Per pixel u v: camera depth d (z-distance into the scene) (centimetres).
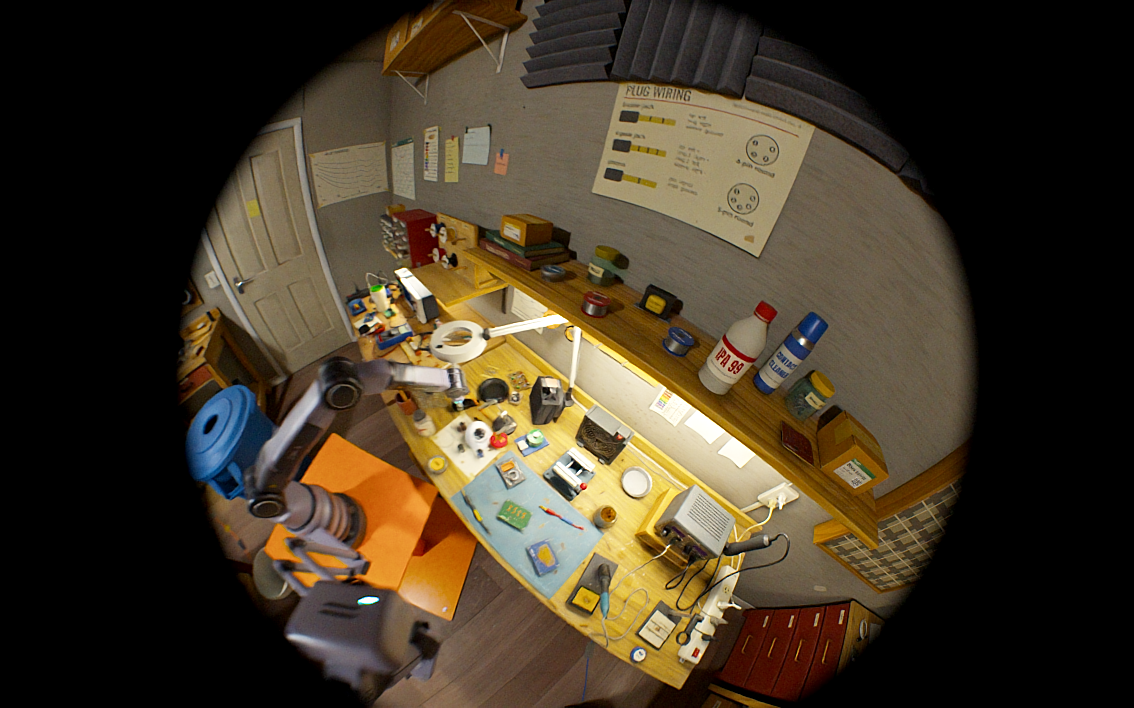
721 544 45.9
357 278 157.1
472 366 96.1
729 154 29.9
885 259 19.9
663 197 42.7
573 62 30.7
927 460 20.1
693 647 36.2
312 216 95.6
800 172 23.7
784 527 57.6
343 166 92.1
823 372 36.8
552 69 33.4
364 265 156.2
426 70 49.9
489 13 20.6
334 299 147.5
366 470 61.9
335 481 54.9
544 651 74.4
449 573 92.7
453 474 64.8
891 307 22.0
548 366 97.5
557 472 67.1
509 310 101.0
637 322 47.6
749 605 90.2
